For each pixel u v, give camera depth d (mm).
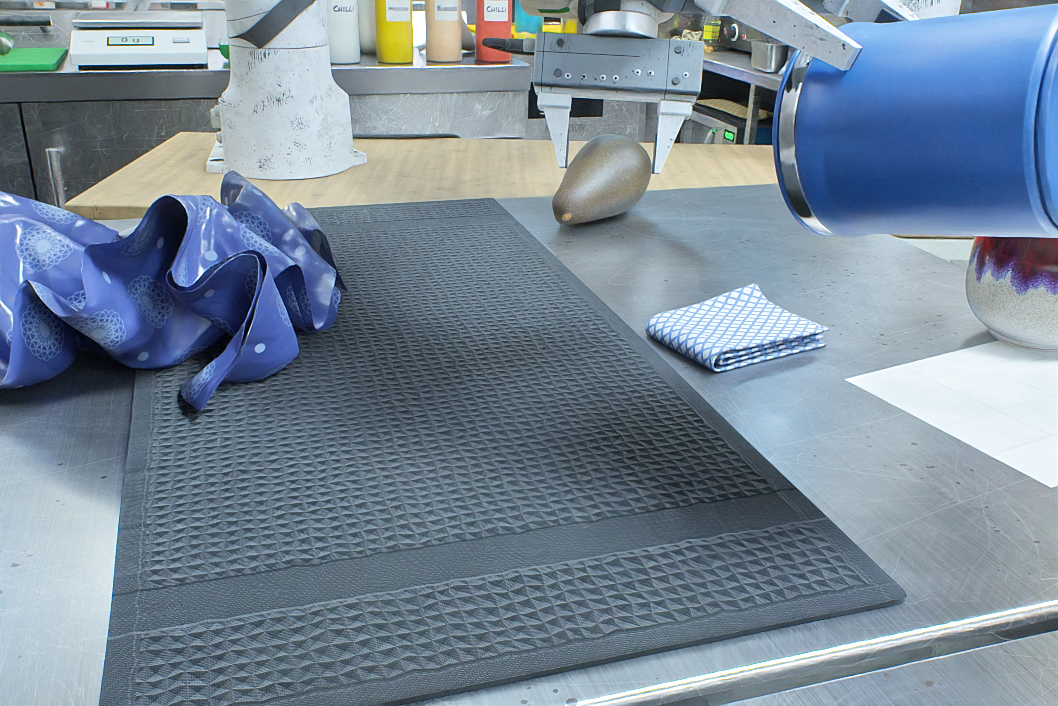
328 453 444
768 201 888
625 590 358
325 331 575
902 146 348
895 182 356
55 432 461
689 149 1303
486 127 2059
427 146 1278
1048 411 507
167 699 302
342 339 565
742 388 524
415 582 359
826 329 584
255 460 436
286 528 388
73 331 518
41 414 477
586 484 425
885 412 502
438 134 1323
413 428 468
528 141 1324
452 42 2007
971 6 2629
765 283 681
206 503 403
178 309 520
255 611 341
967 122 329
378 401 493
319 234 609
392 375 522
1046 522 411
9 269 524
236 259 492
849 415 498
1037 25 322
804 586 362
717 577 366
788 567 373
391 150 1250
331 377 517
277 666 317
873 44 364
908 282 691
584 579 363
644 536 390
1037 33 320
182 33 1872
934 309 642
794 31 363
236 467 430
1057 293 547
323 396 497
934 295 667
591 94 806
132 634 329
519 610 346
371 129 1989
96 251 469
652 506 410
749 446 460
